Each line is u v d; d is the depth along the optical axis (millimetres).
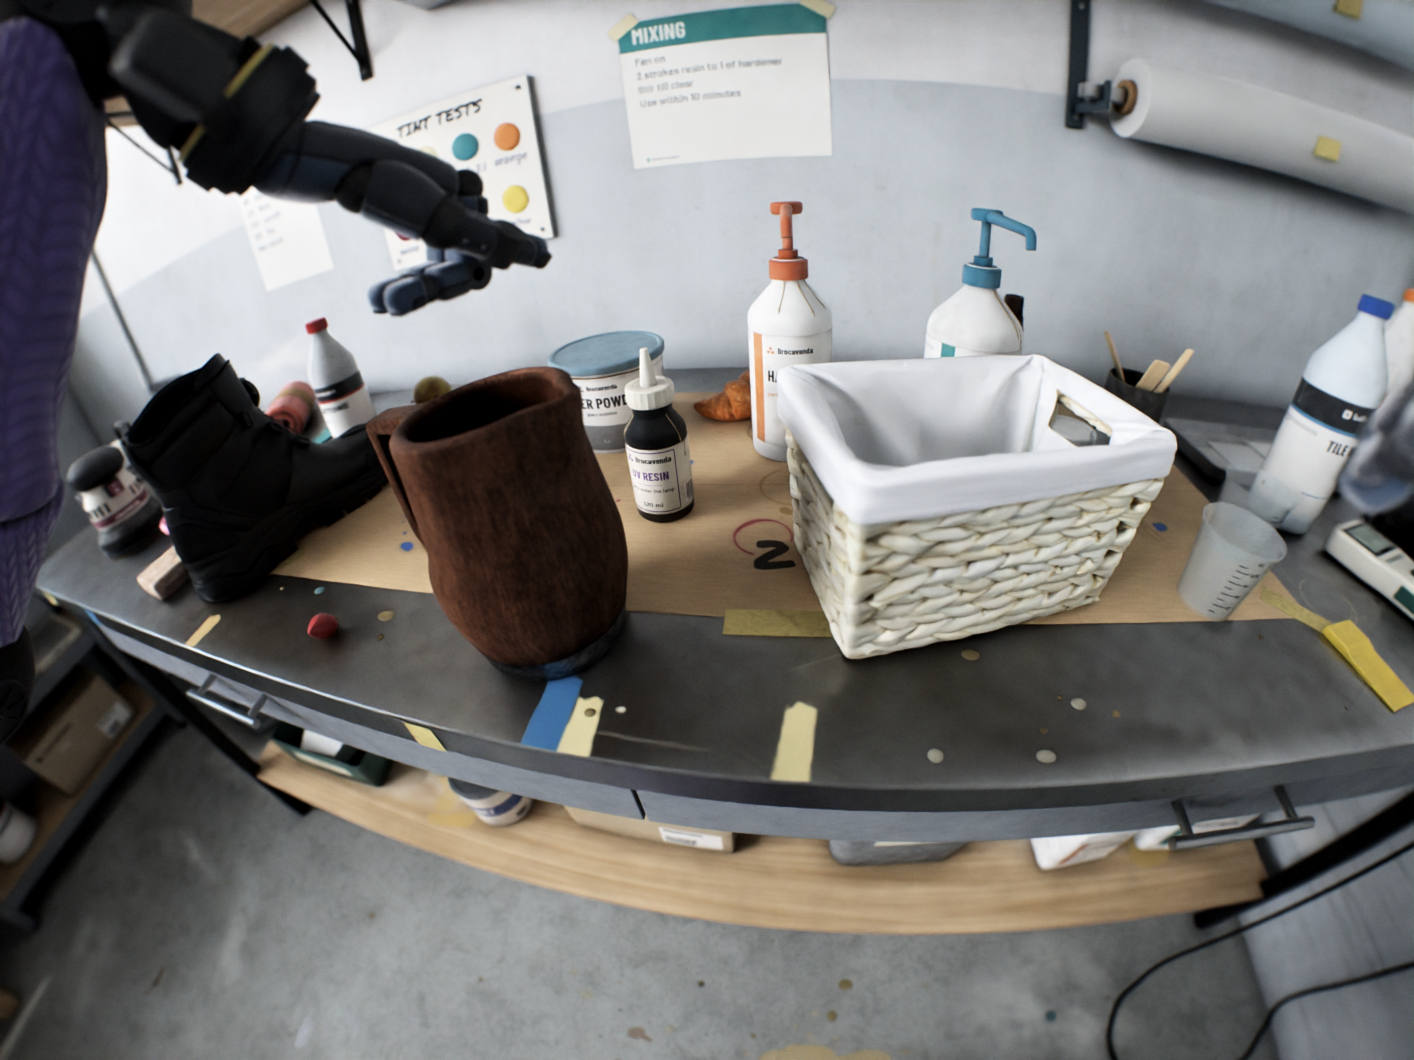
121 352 959
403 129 588
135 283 818
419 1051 661
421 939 851
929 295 634
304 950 799
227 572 417
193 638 385
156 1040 562
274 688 355
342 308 800
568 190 634
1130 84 349
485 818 863
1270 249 437
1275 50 292
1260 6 241
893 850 689
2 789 820
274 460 452
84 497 489
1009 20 392
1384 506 66
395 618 392
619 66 520
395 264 728
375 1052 647
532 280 727
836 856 755
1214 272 487
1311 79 290
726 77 511
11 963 577
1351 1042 283
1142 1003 563
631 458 430
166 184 663
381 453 306
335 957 797
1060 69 409
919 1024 656
